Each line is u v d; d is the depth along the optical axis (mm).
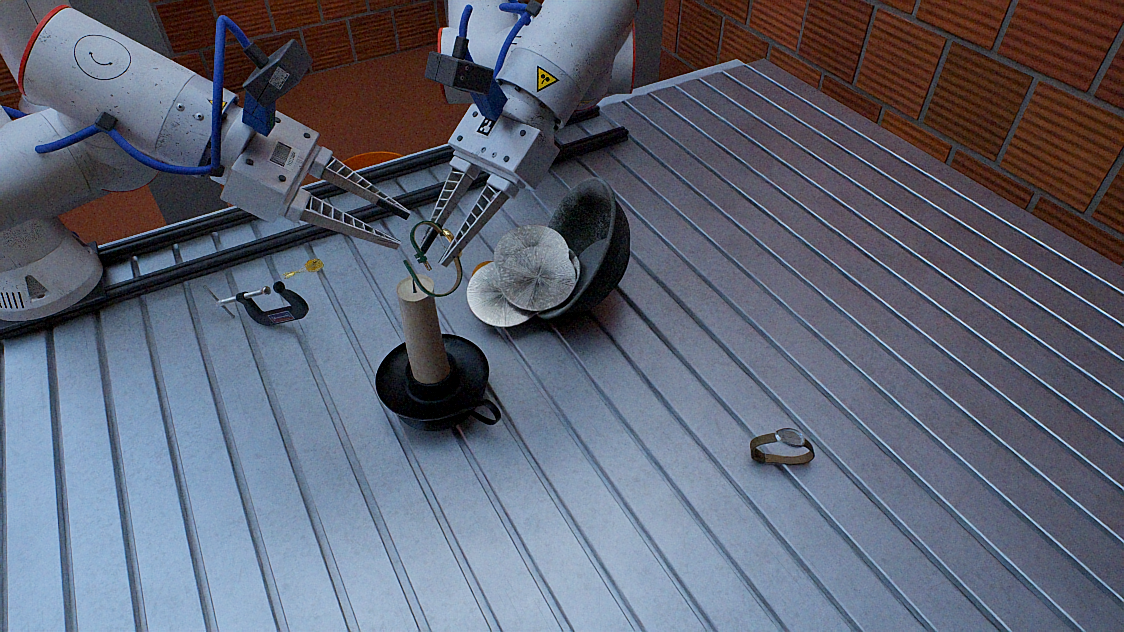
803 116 1366
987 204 1161
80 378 935
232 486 817
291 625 704
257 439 862
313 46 3200
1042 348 941
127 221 2516
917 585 721
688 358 940
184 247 1122
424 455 841
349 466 832
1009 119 1494
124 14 1419
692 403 888
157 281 1043
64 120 608
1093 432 846
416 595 724
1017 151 1500
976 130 1567
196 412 892
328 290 1064
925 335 963
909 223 1131
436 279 1058
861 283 1035
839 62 1822
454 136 718
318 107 3058
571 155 1274
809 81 1937
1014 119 1488
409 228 1145
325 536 772
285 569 745
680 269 1064
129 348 972
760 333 981
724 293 1026
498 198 677
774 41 2001
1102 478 811
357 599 721
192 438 865
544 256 991
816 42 1865
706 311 1001
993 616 700
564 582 730
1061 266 1053
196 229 1129
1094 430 848
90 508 800
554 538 764
